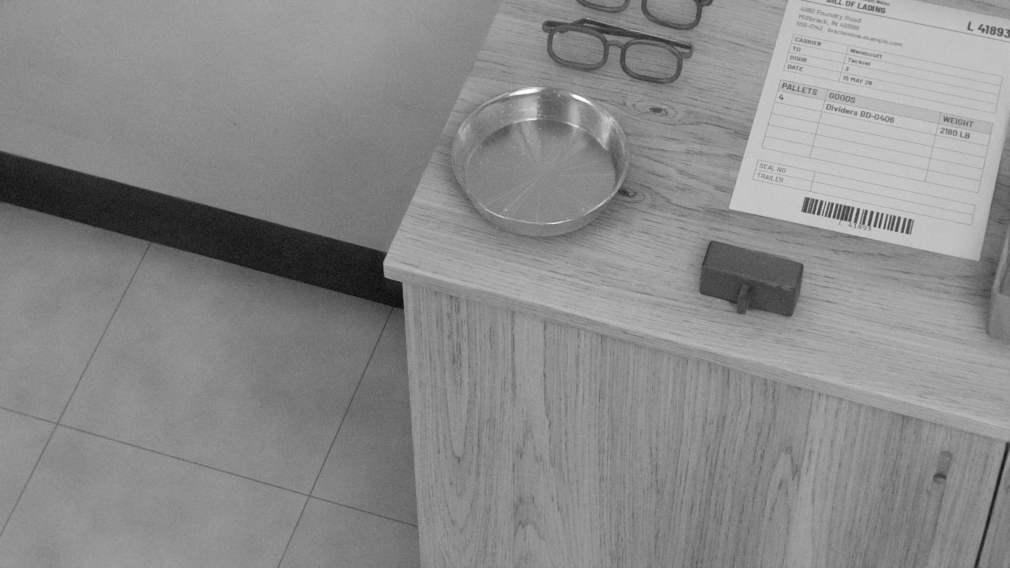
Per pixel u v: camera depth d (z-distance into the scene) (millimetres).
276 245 3090
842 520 2352
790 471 2317
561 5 2417
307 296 3122
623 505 2444
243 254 3126
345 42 2767
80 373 3051
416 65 2760
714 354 2195
